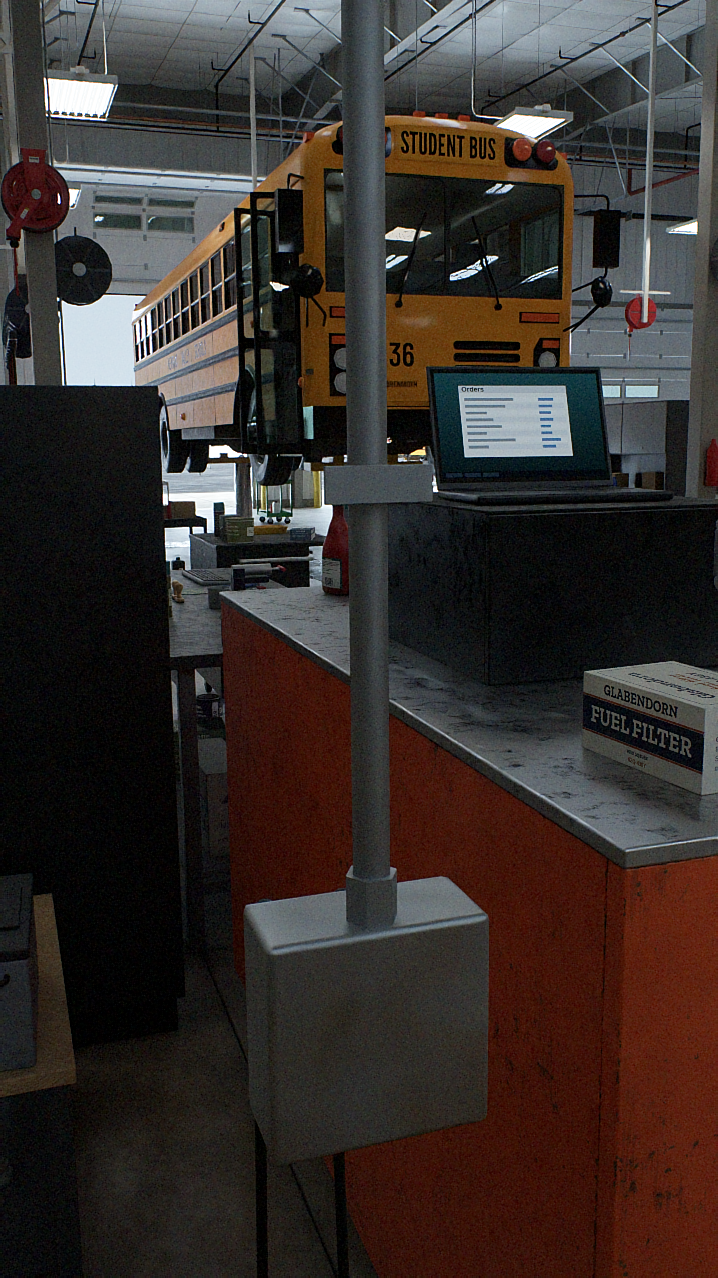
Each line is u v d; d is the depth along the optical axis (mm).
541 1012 1127
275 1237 2108
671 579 1646
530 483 1909
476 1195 1332
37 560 2527
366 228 440
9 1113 2312
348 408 458
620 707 1187
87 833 2674
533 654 1591
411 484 457
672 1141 1022
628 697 1173
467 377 1912
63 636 2575
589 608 1609
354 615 472
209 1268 2031
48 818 2637
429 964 499
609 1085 1003
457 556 1651
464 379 1910
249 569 3564
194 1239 2105
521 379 1933
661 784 1119
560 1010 1086
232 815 2677
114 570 2587
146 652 2645
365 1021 493
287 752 2095
